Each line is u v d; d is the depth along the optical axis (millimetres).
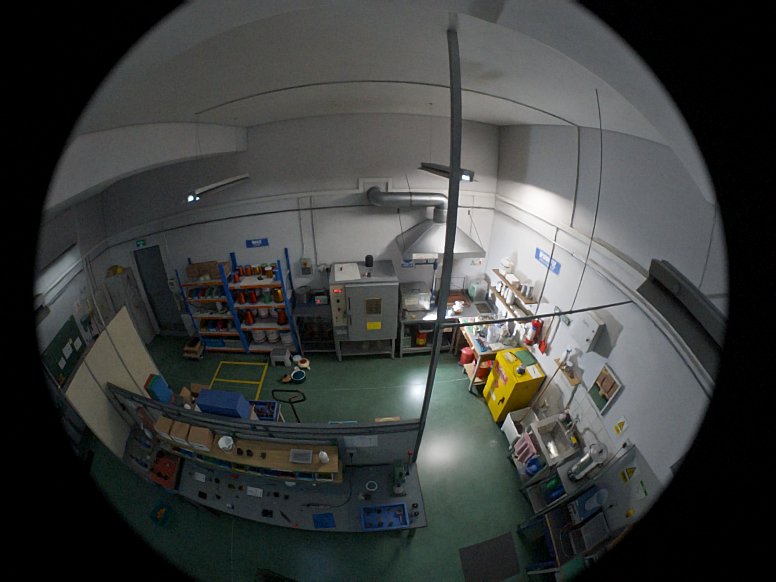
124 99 425
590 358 1987
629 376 1381
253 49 681
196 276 3797
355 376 4078
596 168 1672
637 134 911
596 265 1927
